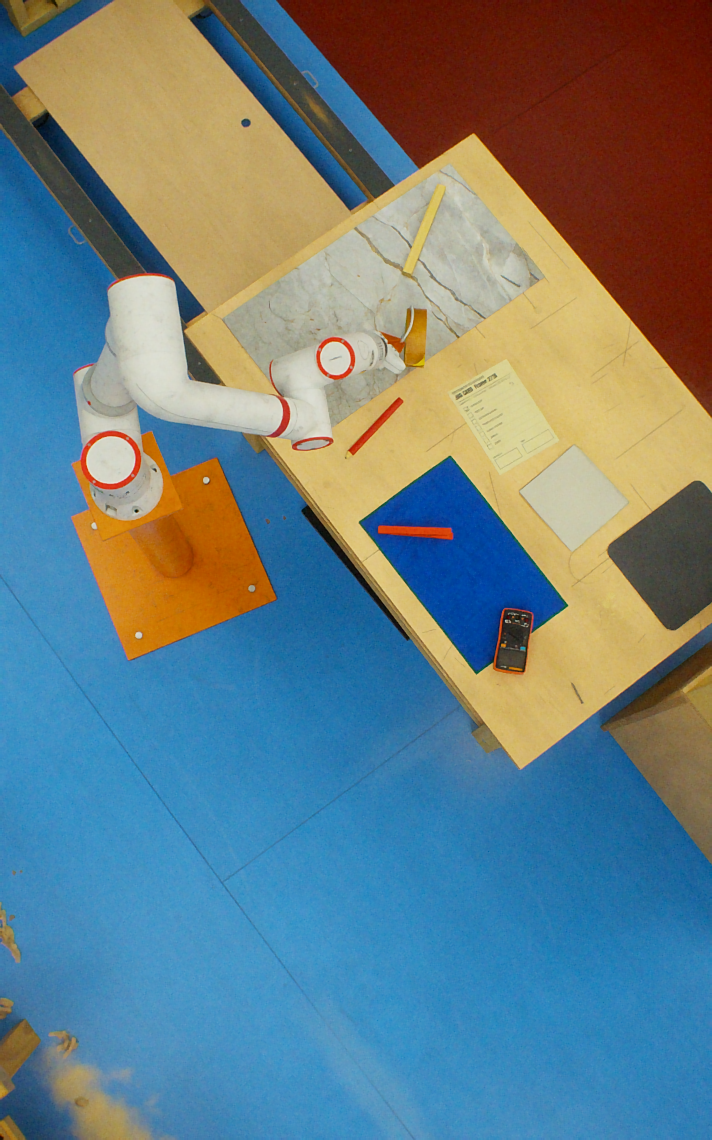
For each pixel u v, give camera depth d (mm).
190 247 3806
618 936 3619
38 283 3927
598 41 4072
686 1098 3544
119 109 3879
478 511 2997
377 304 3075
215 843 3656
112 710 3716
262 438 3643
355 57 4056
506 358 3059
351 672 3738
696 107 4036
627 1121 3534
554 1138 3526
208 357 3055
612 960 3608
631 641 2950
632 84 4047
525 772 3693
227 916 3623
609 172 3996
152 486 2916
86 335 3900
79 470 2978
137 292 2404
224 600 3758
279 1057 3560
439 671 3560
